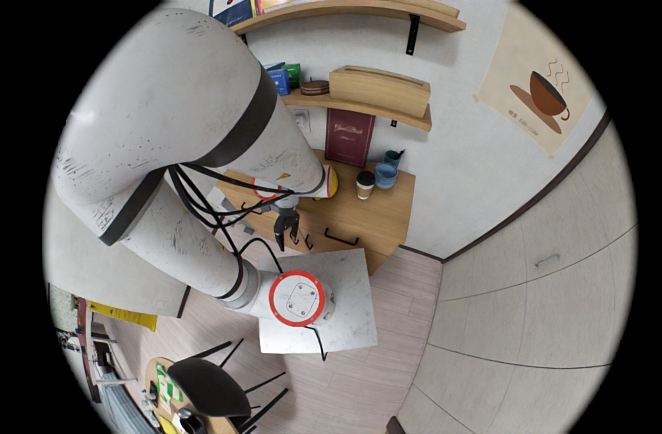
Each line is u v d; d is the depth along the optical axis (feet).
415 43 0.751
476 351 1.857
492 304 1.992
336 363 3.501
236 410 1.388
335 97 1.216
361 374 3.378
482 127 1.215
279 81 1.151
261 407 2.851
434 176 2.207
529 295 1.270
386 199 2.113
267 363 3.427
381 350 3.618
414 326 3.826
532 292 1.230
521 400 0.536
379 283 4.282
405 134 1.811
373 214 2.025
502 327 1.562
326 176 1.178
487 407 0.937
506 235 2.094
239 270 0.898
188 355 3.201
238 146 0.258
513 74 0.462
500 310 1.753
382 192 2.156
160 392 0.999
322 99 1.217
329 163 2.360
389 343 3.682
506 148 1.222
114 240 0.190
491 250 2.453
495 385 1.086
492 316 1.880
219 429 1.005
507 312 1.587
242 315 3.891
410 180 2.255
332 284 1.775
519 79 0.456
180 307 3.644
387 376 3.331
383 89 1.009
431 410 1.911
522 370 0.822
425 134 1.689
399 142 1.956
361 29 0.761
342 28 0.781
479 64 0.625
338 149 2.187
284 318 1.005
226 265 0.766
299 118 1.940
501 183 1.663
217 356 3.351
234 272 0.840
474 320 2.288
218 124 0.178
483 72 0.675
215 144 0.212
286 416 2.798
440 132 1.569
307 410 2.925
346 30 0.799
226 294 0.822
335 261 1.872
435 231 3.400
